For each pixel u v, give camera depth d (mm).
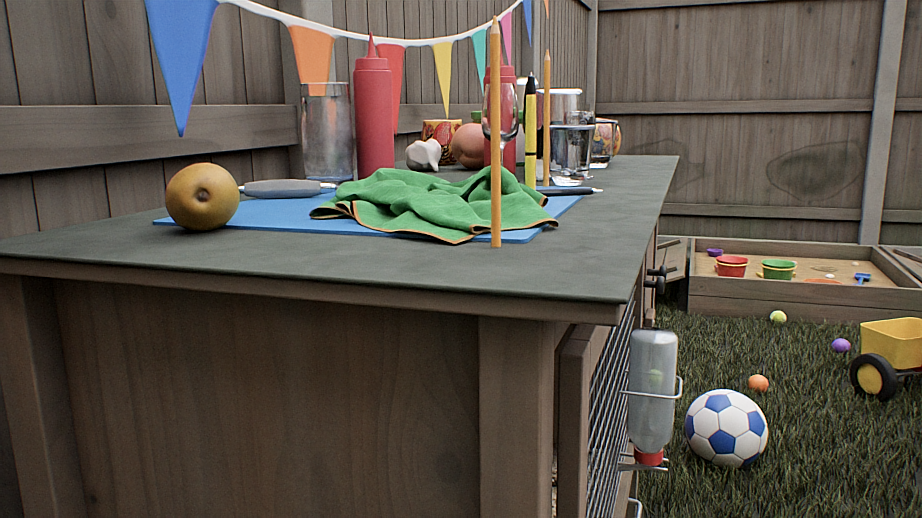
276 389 552
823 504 1708
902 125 3942
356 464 541
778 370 2585
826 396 2299
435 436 512
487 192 700
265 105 1115
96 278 526
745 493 1772
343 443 541
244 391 563
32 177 753
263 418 563
